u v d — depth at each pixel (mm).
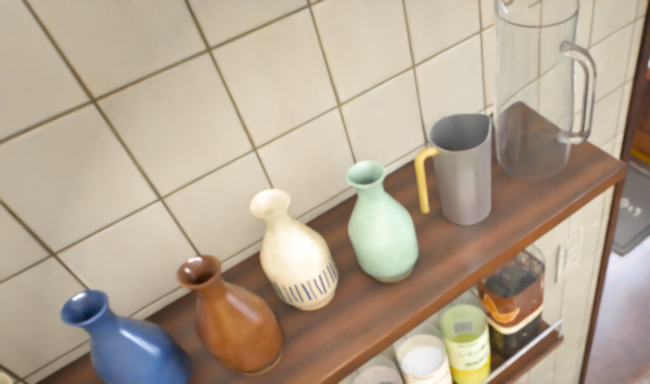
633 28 887
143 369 494
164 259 588
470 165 593
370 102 640
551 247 1147
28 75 422
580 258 1273
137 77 470
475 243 650
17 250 490
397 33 609
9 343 534
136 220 543
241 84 531
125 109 479
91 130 472
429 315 619
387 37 604
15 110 430
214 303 488
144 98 484
